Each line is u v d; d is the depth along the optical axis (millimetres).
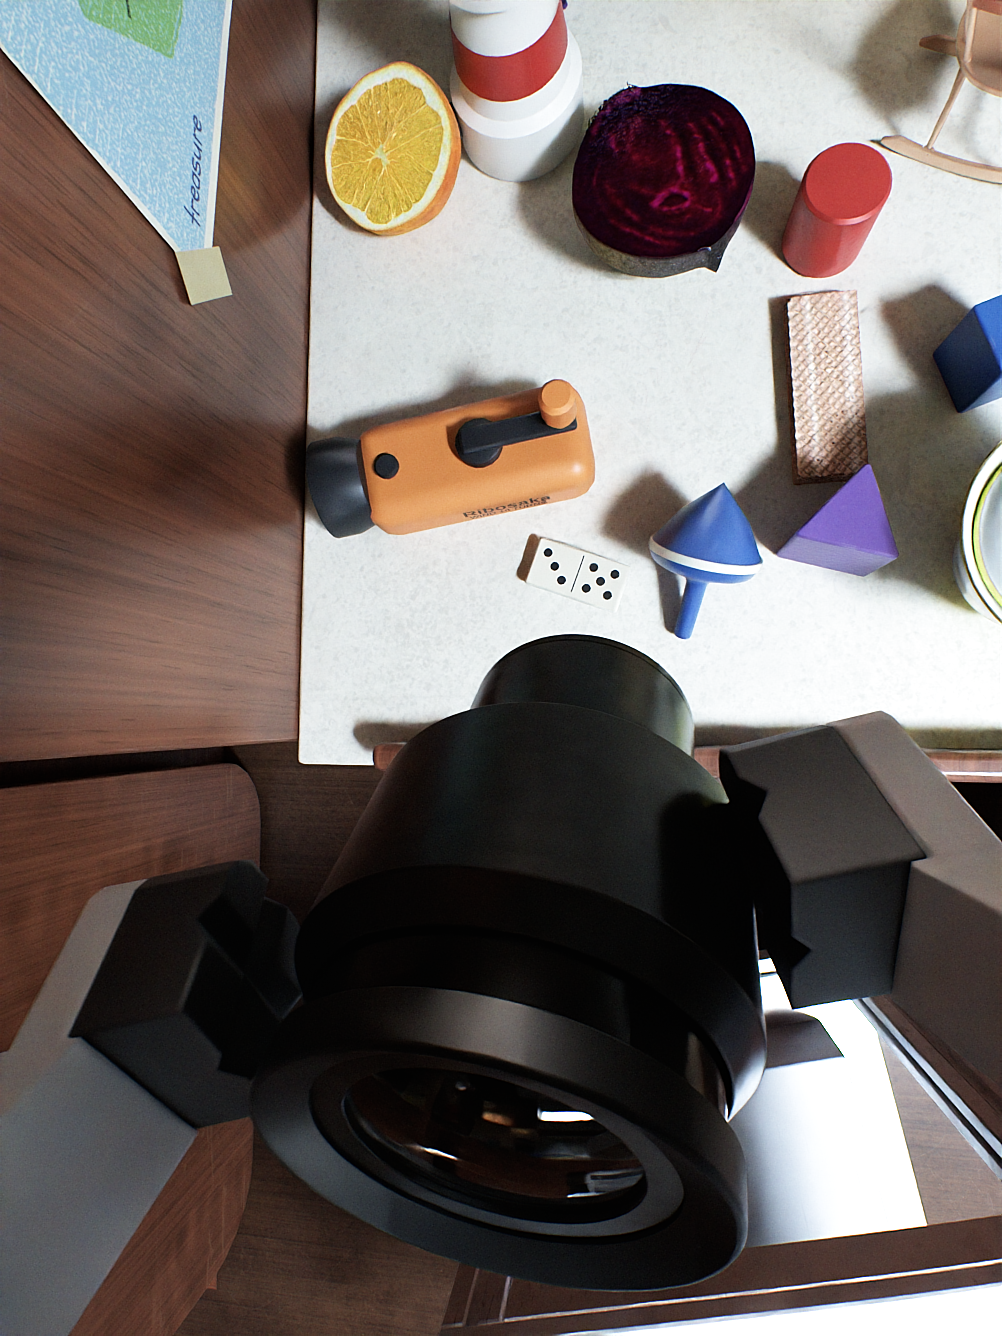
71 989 56
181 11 266
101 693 227
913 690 322
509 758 61
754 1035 54
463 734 67
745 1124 779
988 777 293
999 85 284
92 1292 55
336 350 375
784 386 338
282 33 350
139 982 55
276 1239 1112
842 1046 861
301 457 373
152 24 249
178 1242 920
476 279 365
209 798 993
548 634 350
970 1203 962
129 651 240
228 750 1169
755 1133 777
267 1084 51
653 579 343
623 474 348
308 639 369
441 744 67
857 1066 857
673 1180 50
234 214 306
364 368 372
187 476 273
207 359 286
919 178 333
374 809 66
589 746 63
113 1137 55
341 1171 61
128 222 239
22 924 678
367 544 367
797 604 332
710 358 344
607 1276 59
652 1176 51
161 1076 57
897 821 50
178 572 267
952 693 319
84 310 220
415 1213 63
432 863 53
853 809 52
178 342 267
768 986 878
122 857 816
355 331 374
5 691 191
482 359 363
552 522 352
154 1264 871
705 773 68
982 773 293
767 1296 397
